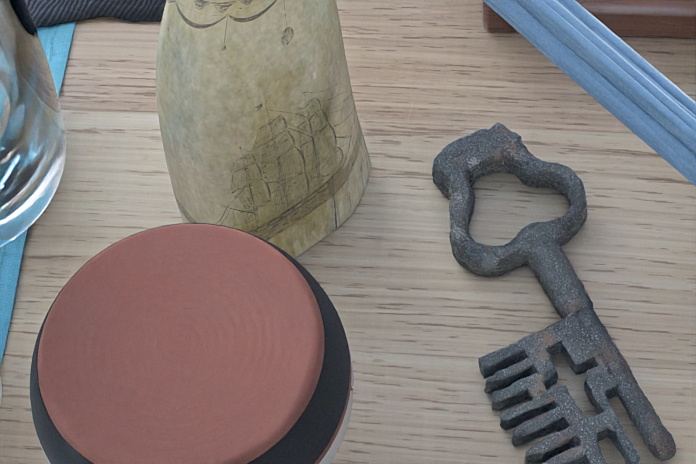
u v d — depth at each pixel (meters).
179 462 0.449
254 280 0.474
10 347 0.606
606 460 0.567
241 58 0.518
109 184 0.638
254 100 0.533
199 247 0.481
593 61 0.527
